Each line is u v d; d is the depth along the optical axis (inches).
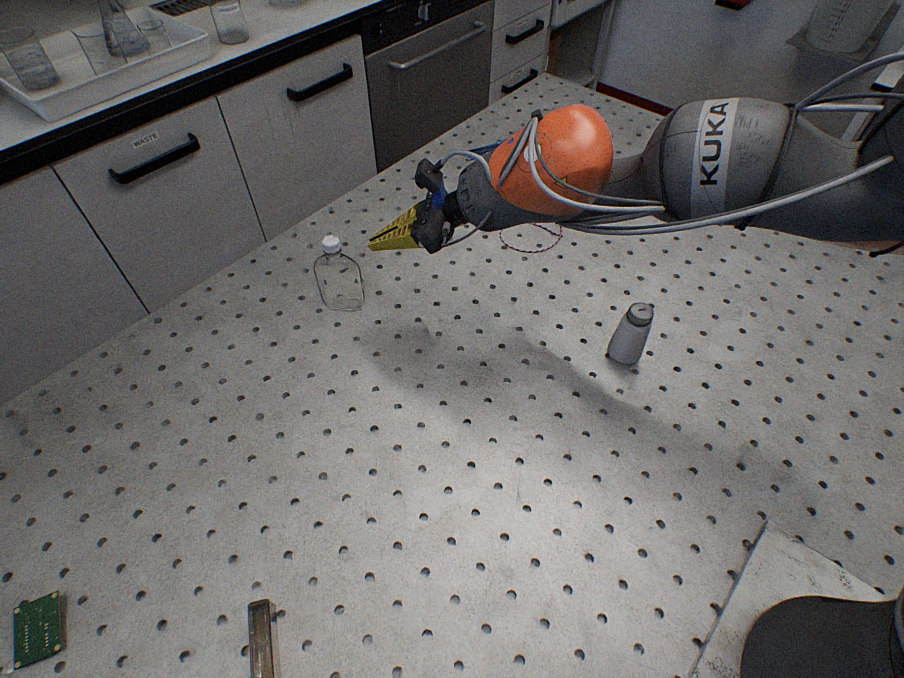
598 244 42.14
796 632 21.94
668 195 22.88
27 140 38.32
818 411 32.51
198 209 52.86
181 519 28.27
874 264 40.76
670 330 36.57
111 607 25.56
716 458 30.54
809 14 80.70
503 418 32.18
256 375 34.15
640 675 23.84
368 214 44.47
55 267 45.34
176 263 54.19
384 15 57.62
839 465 30.26
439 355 35.18
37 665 24.02
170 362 34.79
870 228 20.97
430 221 29.09
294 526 28.05
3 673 23.82
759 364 35.11
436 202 29.36
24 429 31.68
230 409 32.55
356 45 56.91
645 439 31.30
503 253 41.46
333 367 34.56
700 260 41.00
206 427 31.76
